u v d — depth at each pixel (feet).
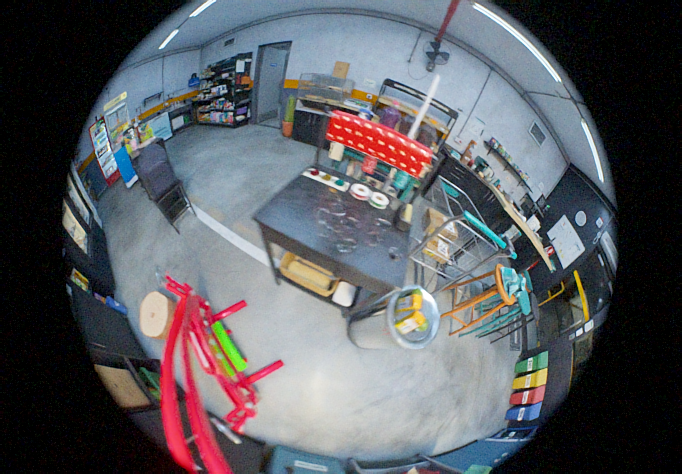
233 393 1.239
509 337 3.745
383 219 2.131
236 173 5.738
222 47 3.963
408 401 2.354
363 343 2.687
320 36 4.025
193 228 3.774
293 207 1.959
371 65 5.019
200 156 6.067
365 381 2.669
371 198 2.387
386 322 1.884
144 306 1.557
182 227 3.644
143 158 1.528
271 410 1.790
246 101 7.781
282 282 3.730
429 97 1.553
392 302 2.004
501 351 3.299
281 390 2.182
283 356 2.693
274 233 1.845
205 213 4.217
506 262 7.230
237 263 3.661
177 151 6.065
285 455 0.848
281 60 7.232
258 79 7.047
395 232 2.132
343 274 1.910
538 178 4.192
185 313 1.467
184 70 3.876
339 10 2.346
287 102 7.905
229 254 3.729
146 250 2.649
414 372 2.905
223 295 3.071
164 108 4.973
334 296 3.010
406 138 1.807
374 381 2.690
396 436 1.616
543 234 4.478
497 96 3.133
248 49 4.634
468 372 2.851
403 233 2.163
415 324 1.631
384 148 1.968
